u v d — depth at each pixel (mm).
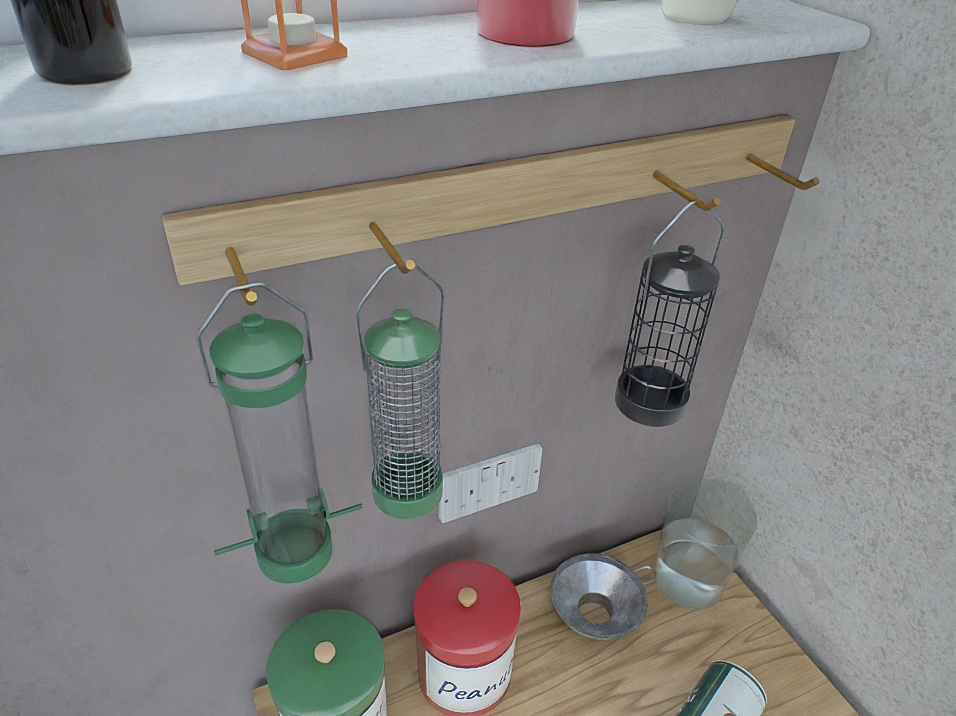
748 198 887
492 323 825
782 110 828
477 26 696
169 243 599
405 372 811
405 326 653
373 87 581
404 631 1075
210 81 566
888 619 945
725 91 778
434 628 901
